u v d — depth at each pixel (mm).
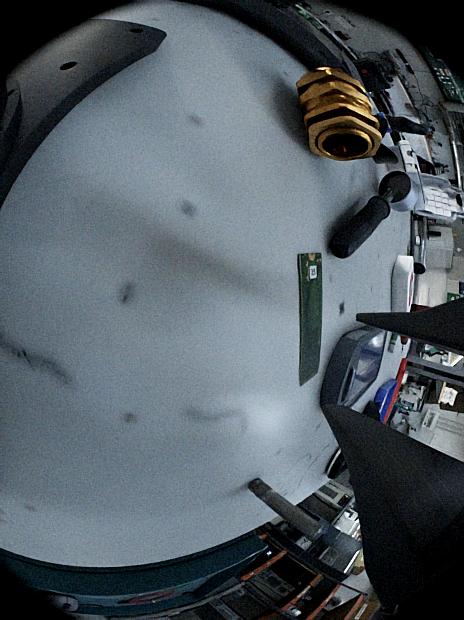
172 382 70
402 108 909
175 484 79
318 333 123
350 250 108
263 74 60
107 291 52
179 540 90
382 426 63
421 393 960
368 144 66
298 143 86
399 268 248
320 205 106
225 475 100
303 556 1119
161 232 58
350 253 110
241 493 117
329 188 110
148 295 60
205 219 66
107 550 55
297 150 87
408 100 723
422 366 966
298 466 166
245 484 116
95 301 50
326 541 1486
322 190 105
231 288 78
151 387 66
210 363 79
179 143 53
